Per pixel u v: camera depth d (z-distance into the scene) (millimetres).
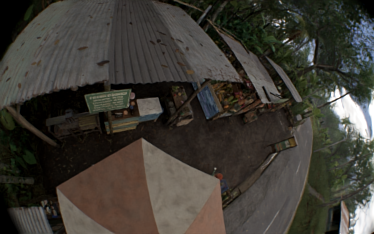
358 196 9076
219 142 4516
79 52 723
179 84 4527
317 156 15373
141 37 1221
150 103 2873
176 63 1280
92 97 1189
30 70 354
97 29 920
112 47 942
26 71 316
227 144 4693
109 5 1262
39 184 1093
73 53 687
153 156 1231
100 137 2555
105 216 675
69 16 732
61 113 2037
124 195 867
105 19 1054
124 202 829
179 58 1352
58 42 594
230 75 1799
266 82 3743
